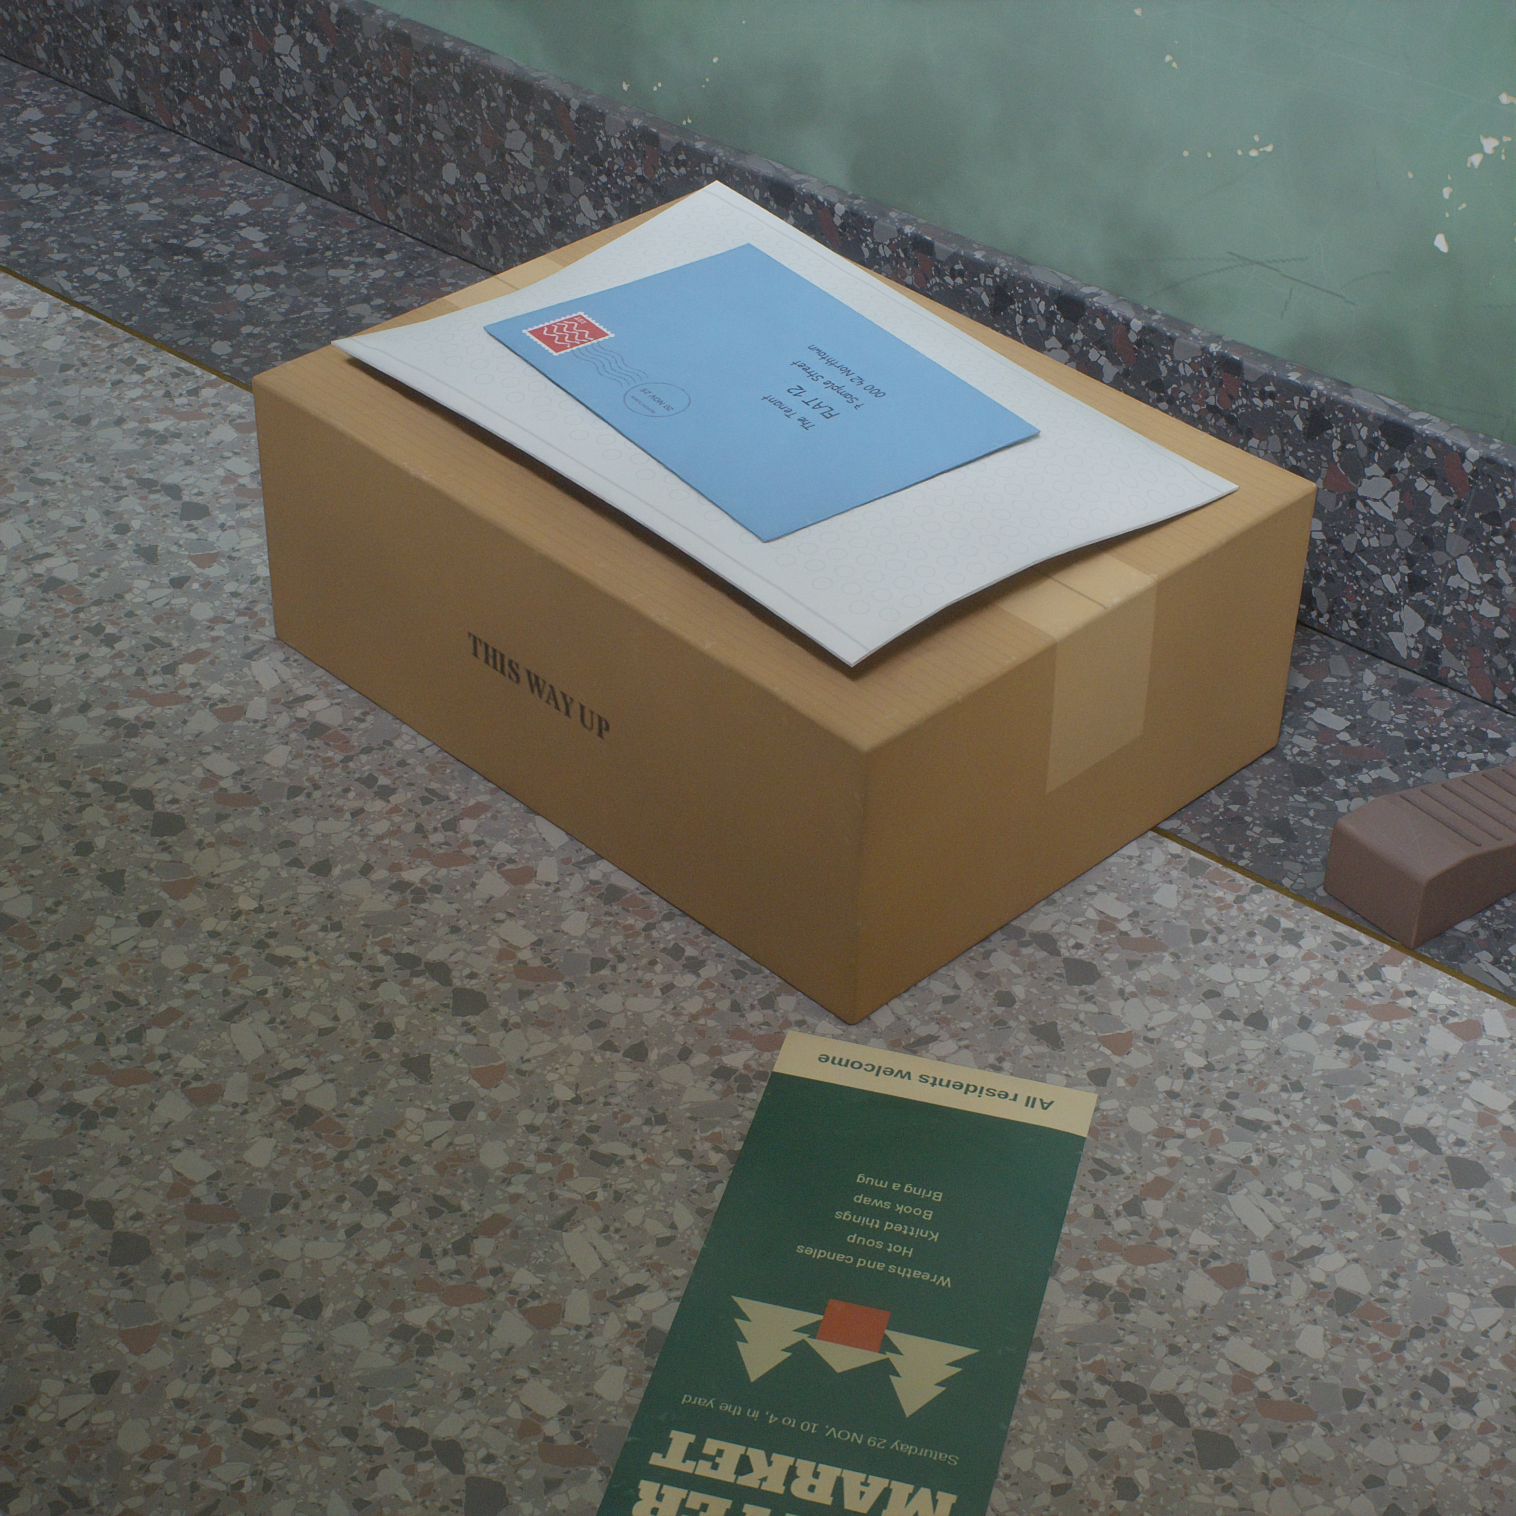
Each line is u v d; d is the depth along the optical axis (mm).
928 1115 947
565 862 1044
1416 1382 870
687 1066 964
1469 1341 883
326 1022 976
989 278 1187
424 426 1055
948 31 1161
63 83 1513
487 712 1059
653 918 1021
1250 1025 987
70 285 1353
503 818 1062
